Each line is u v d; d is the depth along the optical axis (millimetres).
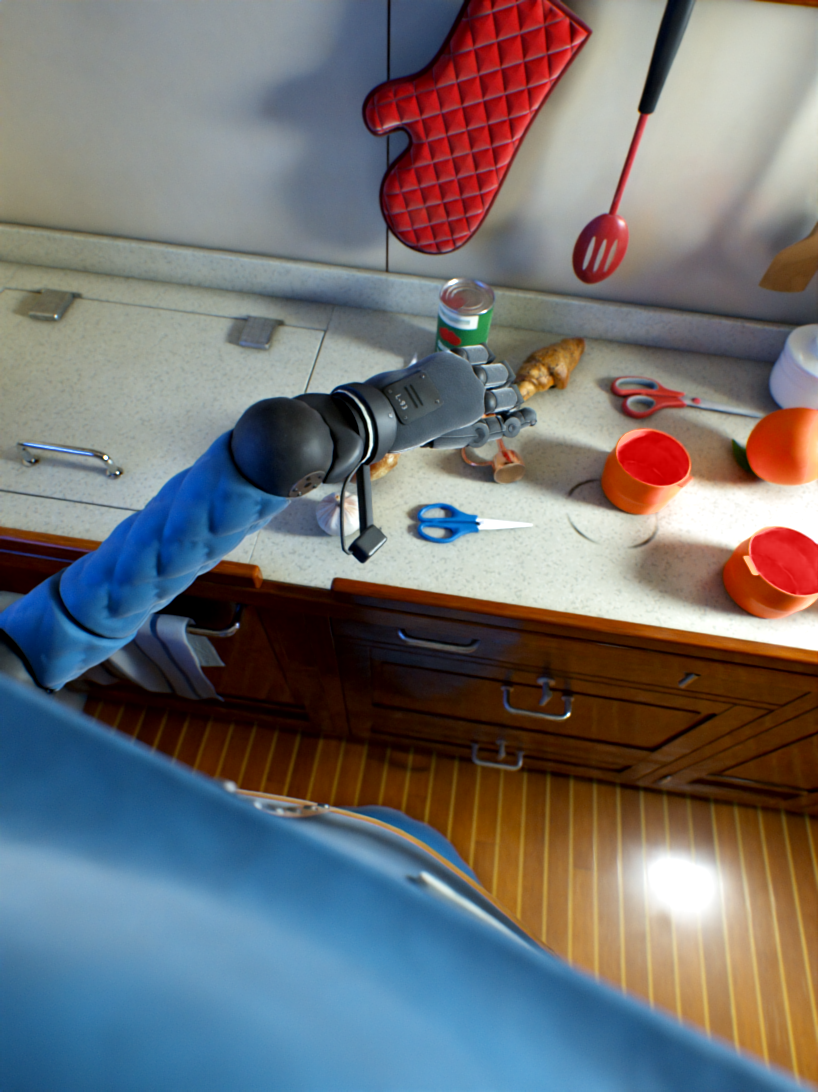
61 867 129
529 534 733
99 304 917
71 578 452
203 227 876
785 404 831
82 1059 74
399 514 740
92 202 868
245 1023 86
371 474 710
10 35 703
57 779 158
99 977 85
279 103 723
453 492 761
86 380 835
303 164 779
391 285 893
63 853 138
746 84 640
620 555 722
